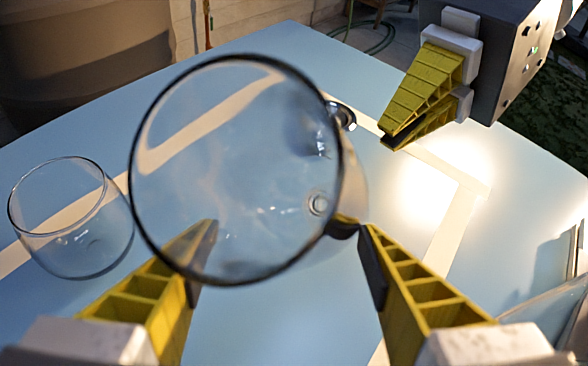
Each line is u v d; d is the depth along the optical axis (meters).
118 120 0.440
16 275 0.279
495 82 0.175
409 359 0.069
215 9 1.630
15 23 0.506
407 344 0.071
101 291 0.285
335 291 0.317
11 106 0.672
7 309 0.256
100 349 0.053
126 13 0.635
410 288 0.081
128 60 0.707
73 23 0.565
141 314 0.074
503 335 0.057
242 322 0.286
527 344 0.054
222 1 1.627
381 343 0.288
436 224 0.391
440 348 0.055
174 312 0.079
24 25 0.518
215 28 1.705
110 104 0.460
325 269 0.332
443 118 0.197
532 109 2.169
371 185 0.420
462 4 0.157
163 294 0.074
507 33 0.145
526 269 0.362
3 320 0.249
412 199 0.413
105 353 0.052
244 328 0.283
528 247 0.385
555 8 0.166
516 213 0.422
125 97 0.475
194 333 0.274
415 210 0.401
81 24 0.576
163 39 0.794
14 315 0.254
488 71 0.173
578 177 0.503
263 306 0.298
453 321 0.076
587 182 0.499
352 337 0.289
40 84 0.627
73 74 0.640
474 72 0.169
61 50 0.589
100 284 0.289
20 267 0.285
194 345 0.267
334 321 0.297
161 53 0.802
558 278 0.358
